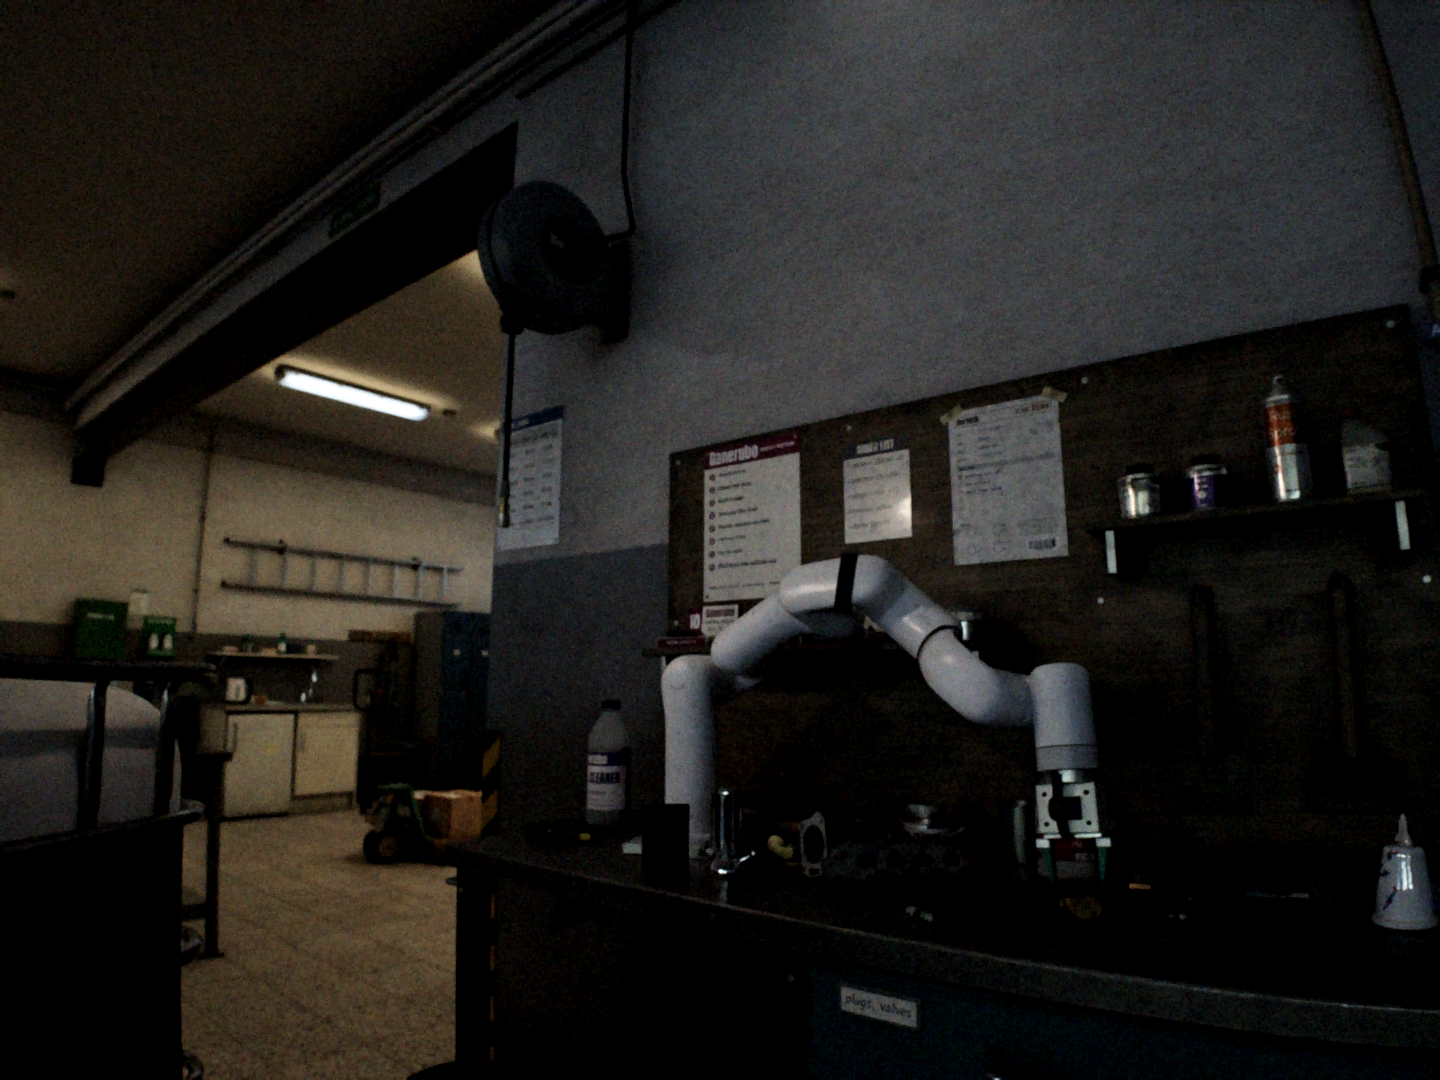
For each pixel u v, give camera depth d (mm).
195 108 3084
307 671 7535
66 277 4394
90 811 1027
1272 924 909
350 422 7294
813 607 1274
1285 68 1324
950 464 1597
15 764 934
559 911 1722
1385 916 855
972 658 1078
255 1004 2743
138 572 6448
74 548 6073
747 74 2102
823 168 1914
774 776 1752
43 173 3395
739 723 1825
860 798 1626
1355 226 1241
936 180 1728
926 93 1768
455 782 8091
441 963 3307
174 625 6629
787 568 1798
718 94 2157
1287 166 1312
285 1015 2672
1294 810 1182
